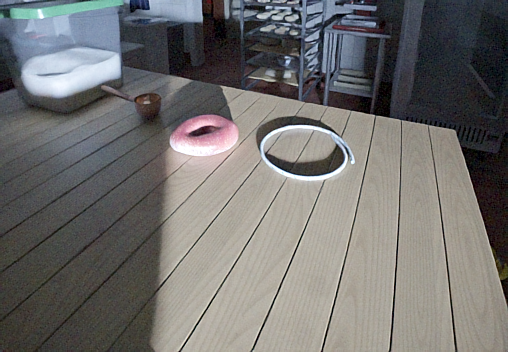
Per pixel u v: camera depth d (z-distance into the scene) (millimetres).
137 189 311
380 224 265
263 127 446
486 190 1476
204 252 238
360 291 204
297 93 2807
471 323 175
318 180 330
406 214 276
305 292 205
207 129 410
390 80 2639
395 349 164
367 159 367
